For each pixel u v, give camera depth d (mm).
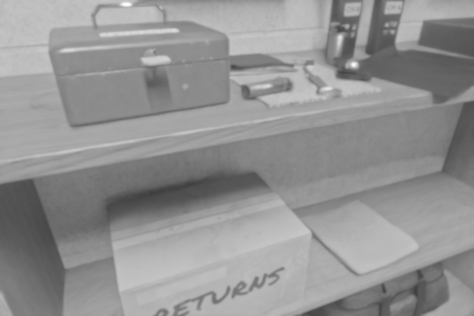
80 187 715
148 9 609
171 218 661
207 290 586
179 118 407
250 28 695
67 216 734
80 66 355
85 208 741
